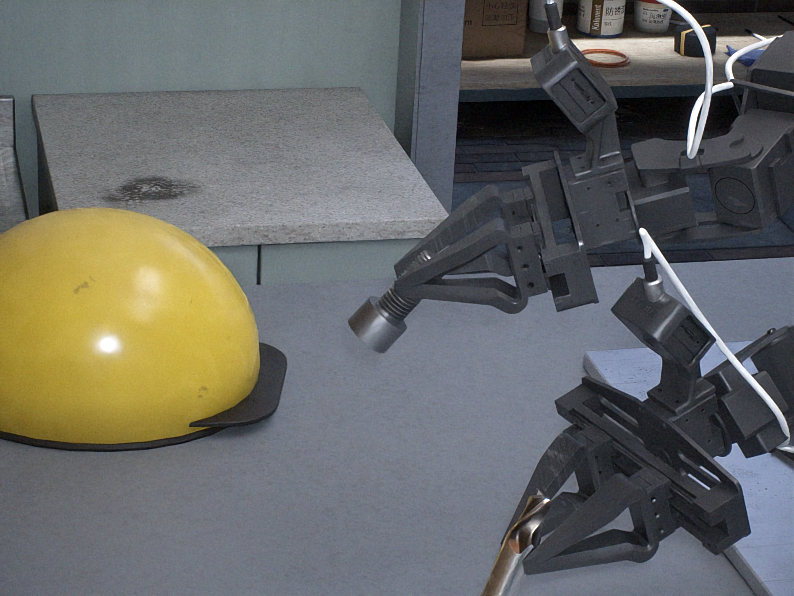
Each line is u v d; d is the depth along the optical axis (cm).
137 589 137.1
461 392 167.2
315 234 202.3
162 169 213.2
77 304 152.5
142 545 142.3
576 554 115.9
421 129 238.0
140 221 159.0
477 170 469.9
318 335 175.9
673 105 521.5
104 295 152.9
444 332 177.9
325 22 239.0
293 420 161.0
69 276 153.4
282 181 211.9
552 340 177.6
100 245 155.2
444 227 122.0
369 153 221.3
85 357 152.1
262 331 176.1
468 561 142.7
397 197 209.4
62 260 154.2
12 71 232.5
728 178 118.1
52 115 227.1
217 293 157.7
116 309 152.7
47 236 156.3
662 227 119.4
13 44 231.2
